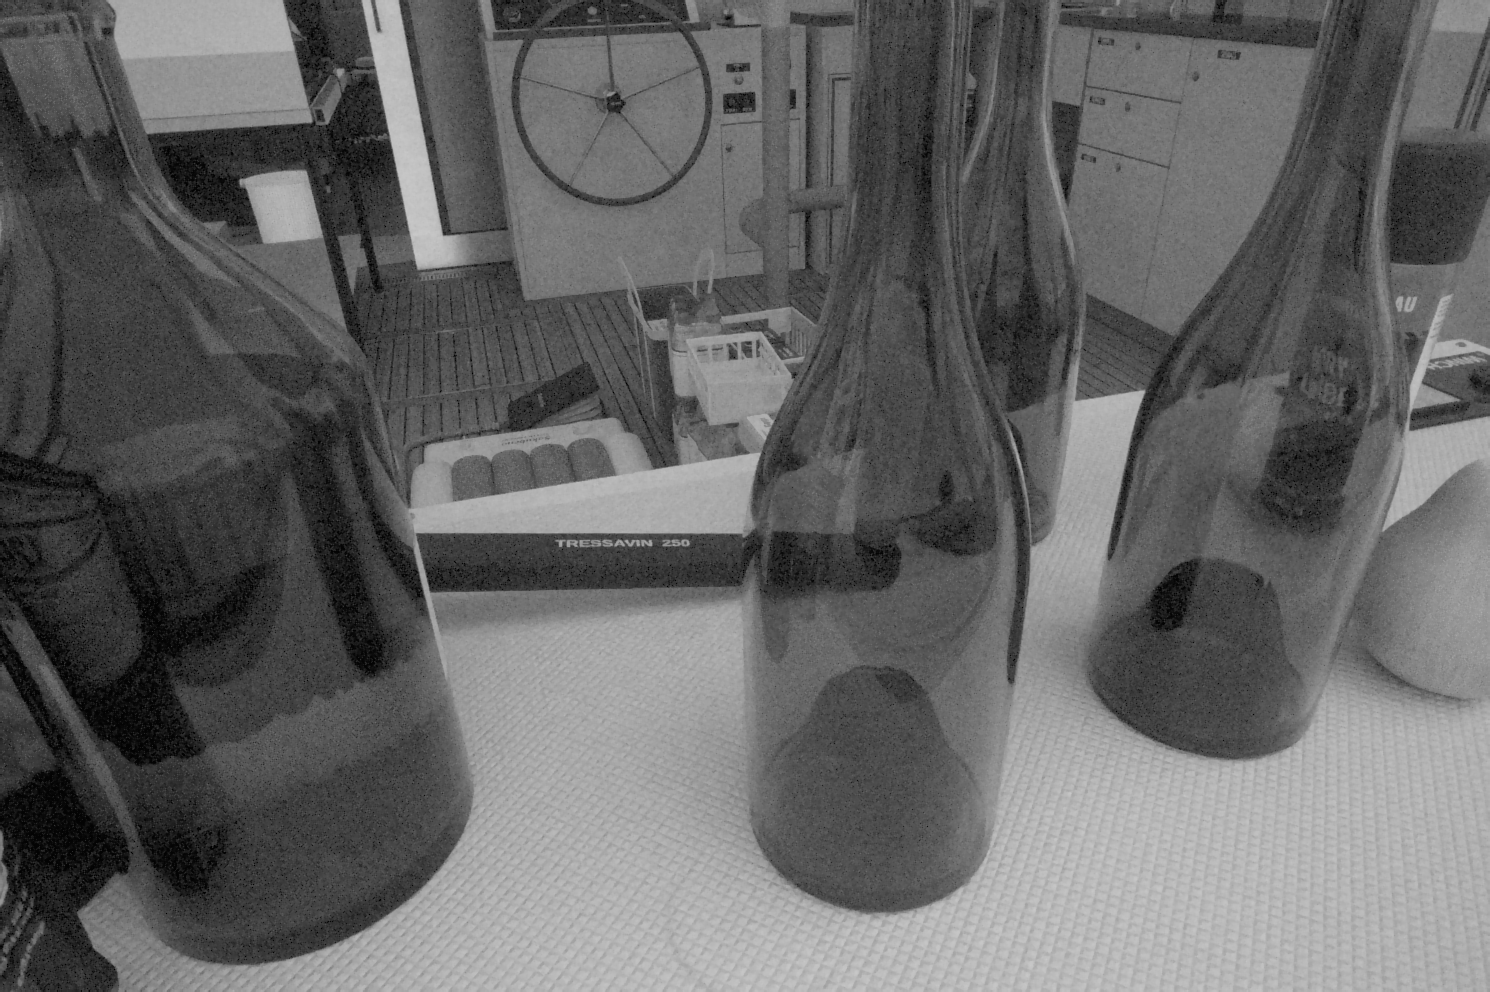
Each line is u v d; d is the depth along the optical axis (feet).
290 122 7.825
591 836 1.128
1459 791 1.153
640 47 10.807
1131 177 9.708
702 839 1.120
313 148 7.994
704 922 1.024
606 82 10.879
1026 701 1.311
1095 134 10.140
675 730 1.280
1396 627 1.249
